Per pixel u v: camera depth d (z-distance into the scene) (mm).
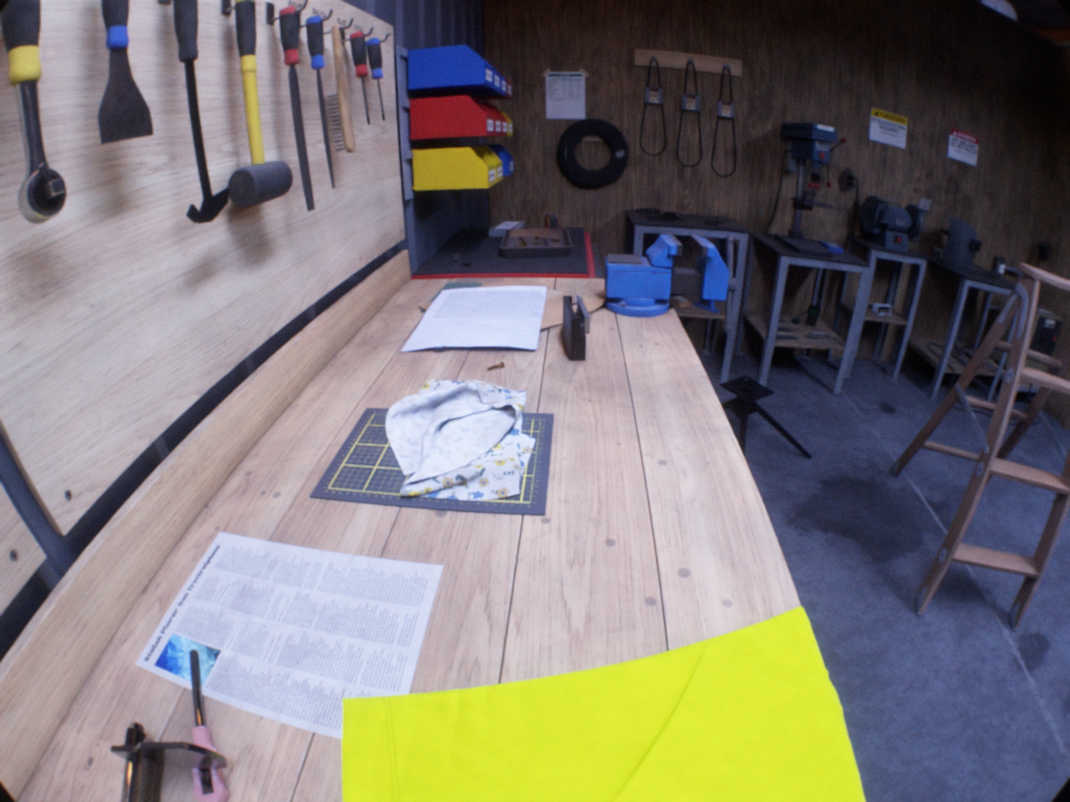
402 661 388
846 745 276
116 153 345
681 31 2124
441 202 1808
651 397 787
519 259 1571
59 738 232
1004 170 2111
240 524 530
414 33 1276
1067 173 1776
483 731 330
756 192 2548
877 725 939
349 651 392
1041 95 1729
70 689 273
